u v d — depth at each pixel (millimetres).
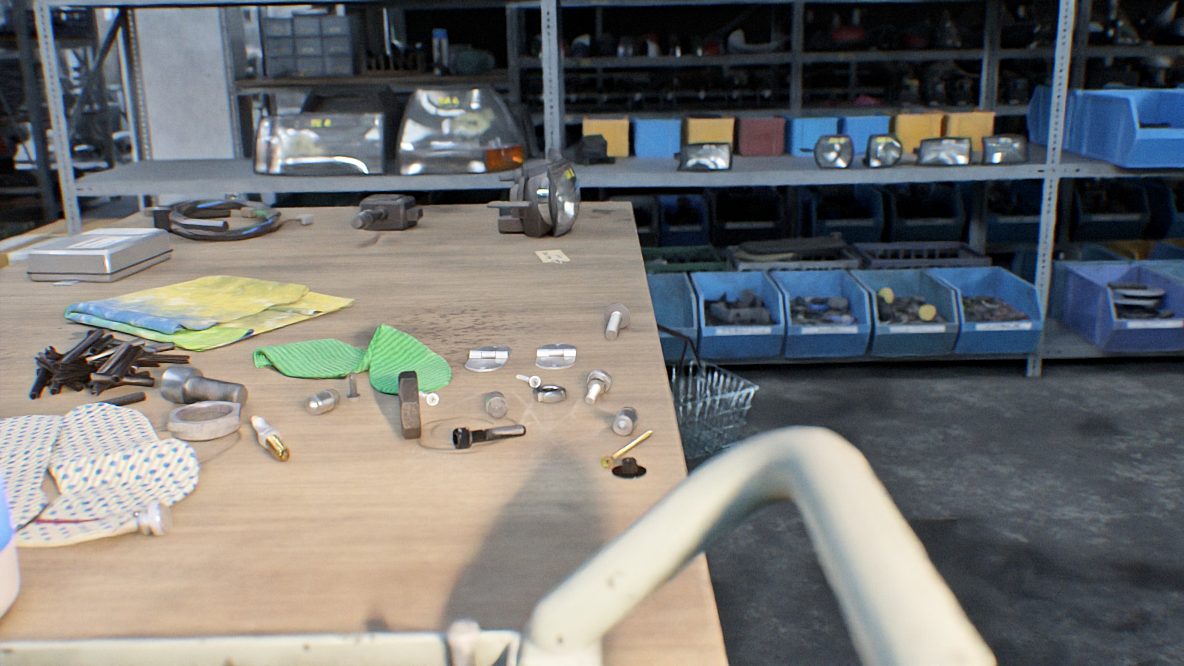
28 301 1267
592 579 410
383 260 1456
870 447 2933
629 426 807
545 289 1277
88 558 639
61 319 1183
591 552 634
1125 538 2393
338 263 1443
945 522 2486
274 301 1206
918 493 2641
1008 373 3524
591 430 827
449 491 722
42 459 775
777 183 3318
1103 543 2372
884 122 3669
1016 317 3386
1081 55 4724
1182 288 3366
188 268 1430
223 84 4995
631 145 8963
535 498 709
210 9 4908
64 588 605
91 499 704
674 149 3698
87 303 1156
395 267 1412
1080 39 4707
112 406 881
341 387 938
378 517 686
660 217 5122
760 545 2393
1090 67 4865
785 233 5299
